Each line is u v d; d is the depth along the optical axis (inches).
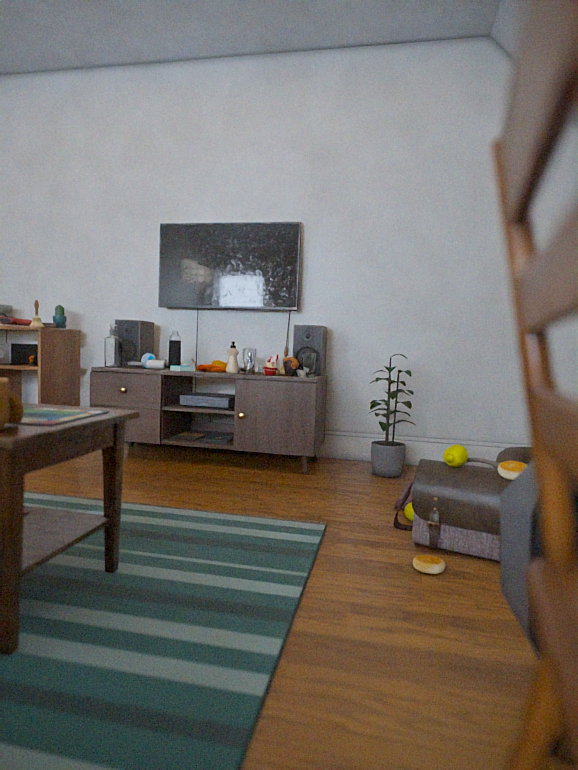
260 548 63.93
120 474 55.16
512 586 39.71
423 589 54.99
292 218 120.15
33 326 115.06
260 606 49.46
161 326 128.71
